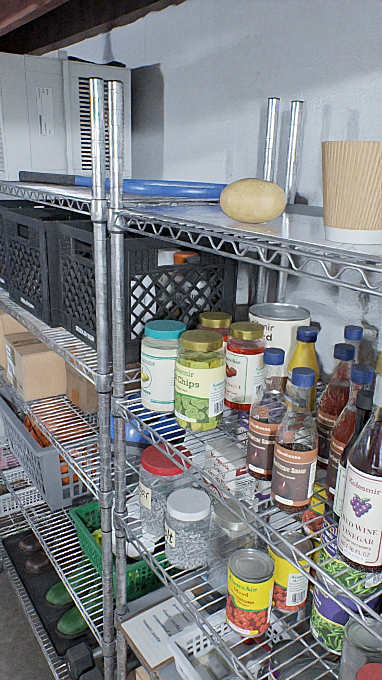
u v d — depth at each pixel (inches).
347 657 31.13
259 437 32.10
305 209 42.91
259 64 52.78
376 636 24.10
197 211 38.23
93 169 40.77
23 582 88.44
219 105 58.59
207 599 52.48
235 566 35.56
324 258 23.14
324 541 33.76
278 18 49.93
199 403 37.88
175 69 64.26
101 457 48.58
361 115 44.14
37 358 66.17
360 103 44.06
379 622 23.92
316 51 46.94
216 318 43.17
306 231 29.14
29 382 66.66
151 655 46.81
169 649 44.55
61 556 92.55
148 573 60.40
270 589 35.12
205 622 36.90
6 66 59.00
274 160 49.52
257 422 31.93
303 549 37.32
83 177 56.67
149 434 54.28
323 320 50.88
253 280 58.30
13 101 60.31
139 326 50.18
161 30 65.40
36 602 84.67
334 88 45.95
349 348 32.25
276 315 45.08
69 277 53.29
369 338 46.83
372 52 42.57
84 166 66.63
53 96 62.44
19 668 81.83
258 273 52.67
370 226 24.62
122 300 41.56
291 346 44.51
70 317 53.98
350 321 48.25
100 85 39.02
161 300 56.32
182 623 50.03
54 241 54.74
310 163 49.31
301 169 50.27
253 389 41.49
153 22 66.52
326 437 33.57
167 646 44.89
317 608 35.15
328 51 45.91
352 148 23.50
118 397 43.94
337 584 25.63
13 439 84.72
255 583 34.32
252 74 53.73
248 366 40.75
